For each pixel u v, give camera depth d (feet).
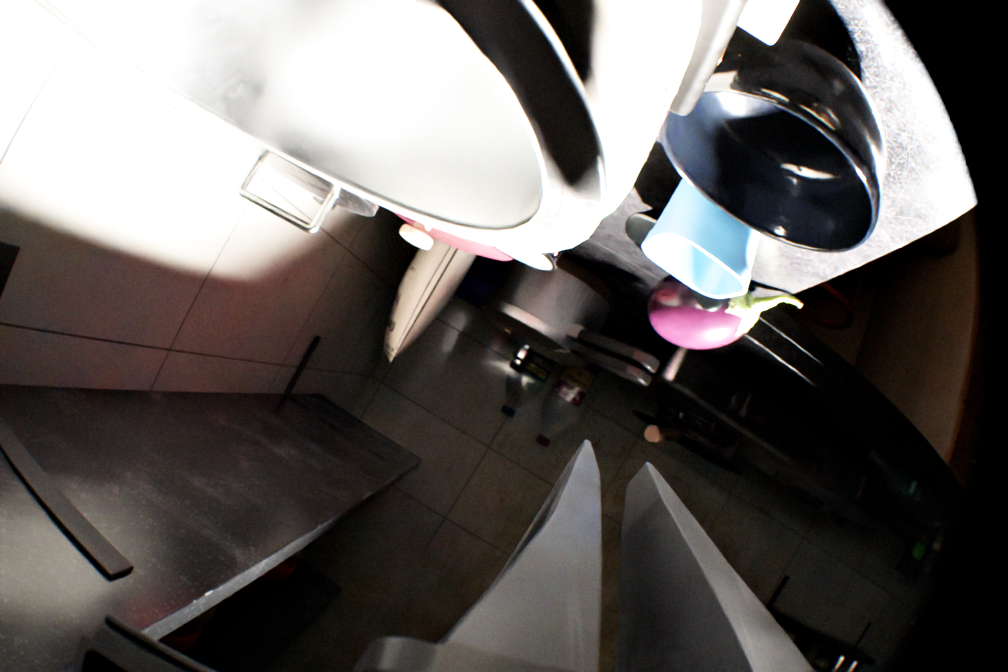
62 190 1.026
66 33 0.779
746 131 0.812
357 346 3.719
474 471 4.239
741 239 0.882
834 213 0.699
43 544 0.724
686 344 1.741
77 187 1.066
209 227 1.646
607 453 4.071
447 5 0.232
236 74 0.807
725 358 2.601
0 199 0.860
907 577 3.052
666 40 0.290
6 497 0.749
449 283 2.593
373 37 0.834
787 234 0.781
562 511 0.313
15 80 0.730
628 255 2.143
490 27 0.234
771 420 2.410
